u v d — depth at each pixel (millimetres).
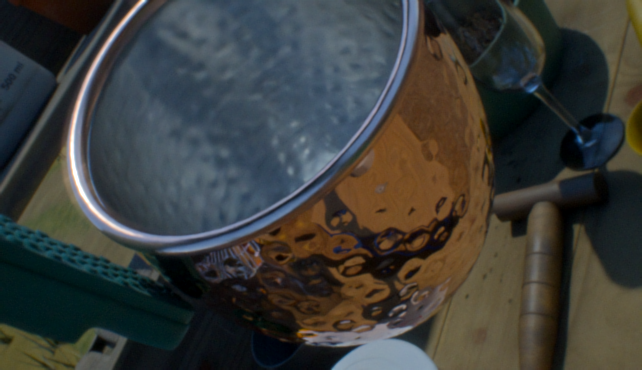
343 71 206
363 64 201
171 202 188
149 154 182
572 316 458
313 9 184
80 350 3638
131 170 173
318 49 199
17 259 106
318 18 187
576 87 578
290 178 227
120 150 168
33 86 535
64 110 488
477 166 140
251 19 186
